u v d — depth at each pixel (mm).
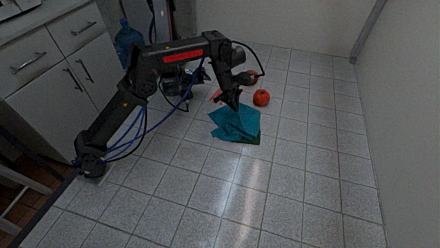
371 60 947
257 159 742
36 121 1123
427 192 489
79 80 1311
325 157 751
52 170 1236
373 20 998
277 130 830
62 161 1400
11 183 1338
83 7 1224
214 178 693
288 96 963
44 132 1177
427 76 574
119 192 658
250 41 1278
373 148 763
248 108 887
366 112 881
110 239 572
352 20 1048
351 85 1021
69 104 1282
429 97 549
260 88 997
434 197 467
